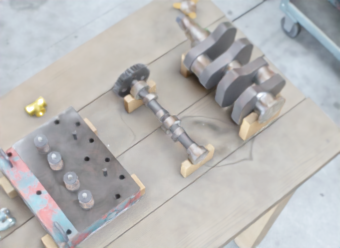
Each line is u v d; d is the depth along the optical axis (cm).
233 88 116.8
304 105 127.8
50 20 230.9
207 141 124.5
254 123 118.6
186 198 120.1
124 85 120.8
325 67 225.0
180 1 137.0
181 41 133.1
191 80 129.5
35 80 129.2
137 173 121.8
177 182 121.2
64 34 228.6
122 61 131.0
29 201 109.9
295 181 121.6
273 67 131.0
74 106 127.0
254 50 132.5
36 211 109.4
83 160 112.7
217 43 119.3
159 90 128.6
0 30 229.2
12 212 118.6
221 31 117.4
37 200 109.9
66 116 115.9
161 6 136.4
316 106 127.8
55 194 110.3
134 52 131.9
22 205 119.2
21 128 125.1
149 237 117.2
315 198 206.3
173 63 131.0
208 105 127.4
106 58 131.3
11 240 116.7
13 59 224.5
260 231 172.6
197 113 126.7
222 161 123.0
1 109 126.6
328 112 218.2
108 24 230.4
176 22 134.9
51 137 114.3
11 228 117.5
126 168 122.2
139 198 115.7
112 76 129.7
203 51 118.1
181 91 128.5
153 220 118.4
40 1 234.2
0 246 116.2
